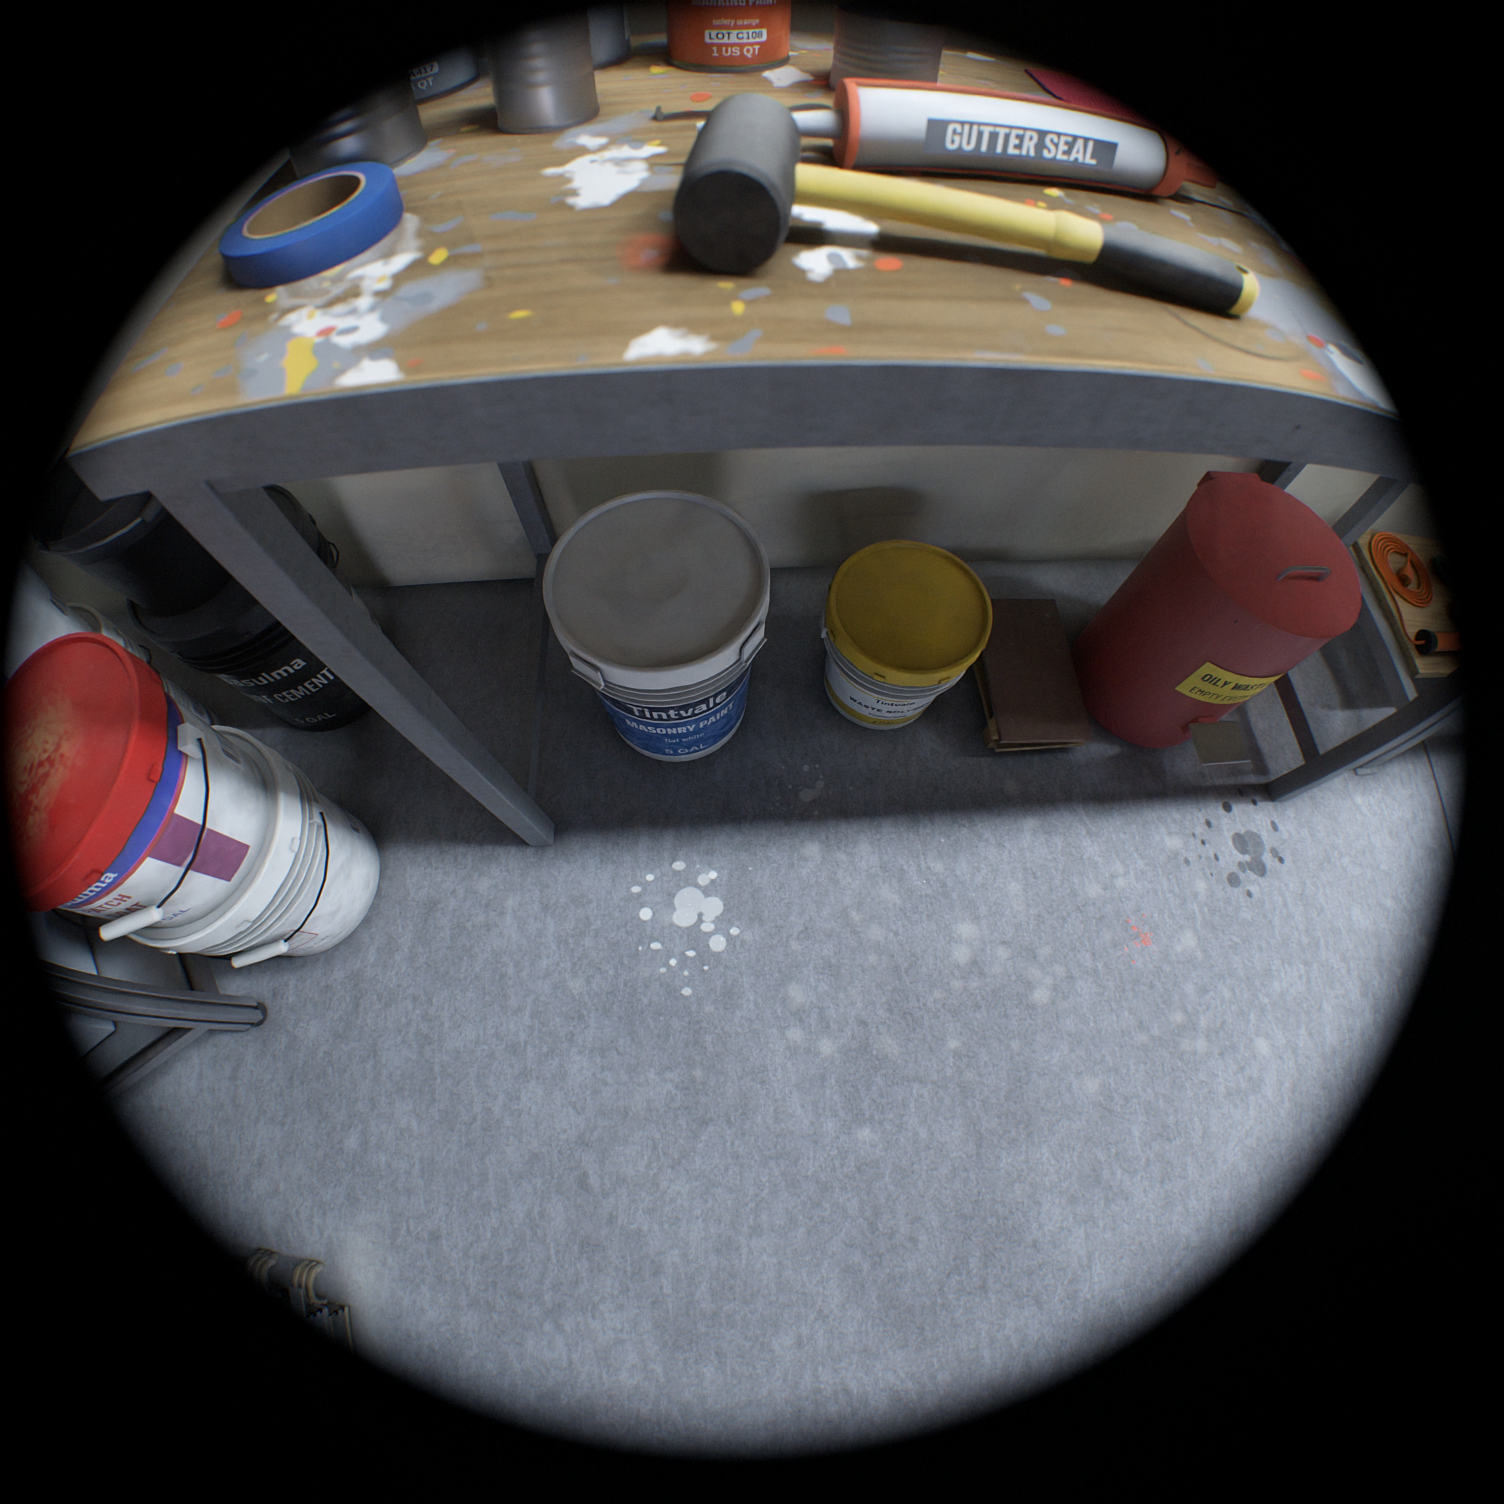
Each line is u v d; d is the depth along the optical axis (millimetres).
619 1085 939
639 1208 867
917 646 973
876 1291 817
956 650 970
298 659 987
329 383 273
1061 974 1003
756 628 861
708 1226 857
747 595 863
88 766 551
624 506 929
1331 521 1230
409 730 649
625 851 1091
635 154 371
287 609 449
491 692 1220
